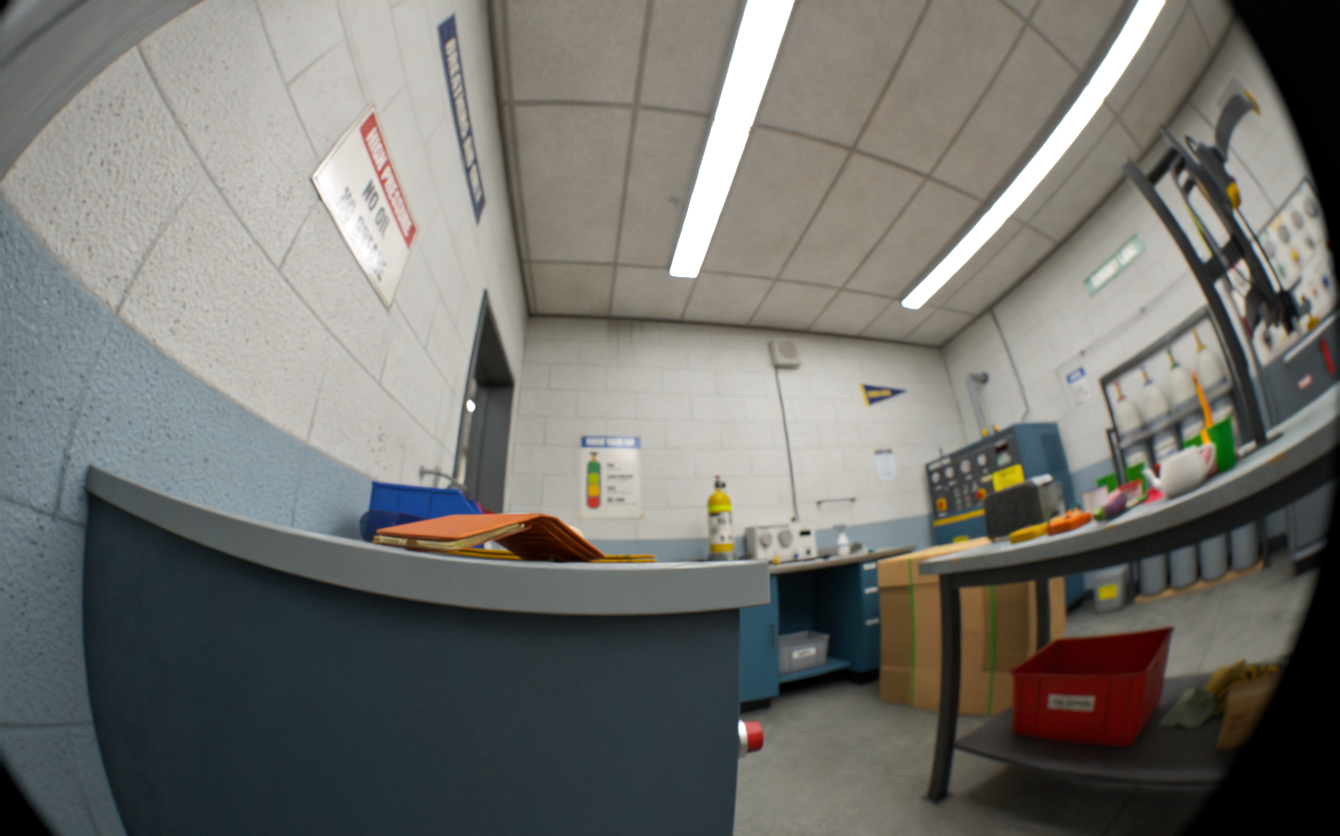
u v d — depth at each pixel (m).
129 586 0.140
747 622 1.919
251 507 0.434
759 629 1.903
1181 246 0.270
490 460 2.501
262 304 0.460
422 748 0.152
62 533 0.109
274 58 0.329
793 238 2.469
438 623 0.187
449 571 0.192
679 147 1.892
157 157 0.203
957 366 3.408
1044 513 0.745
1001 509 0.923
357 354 0.775
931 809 0.511
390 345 0.939
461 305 1.521
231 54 0.246
